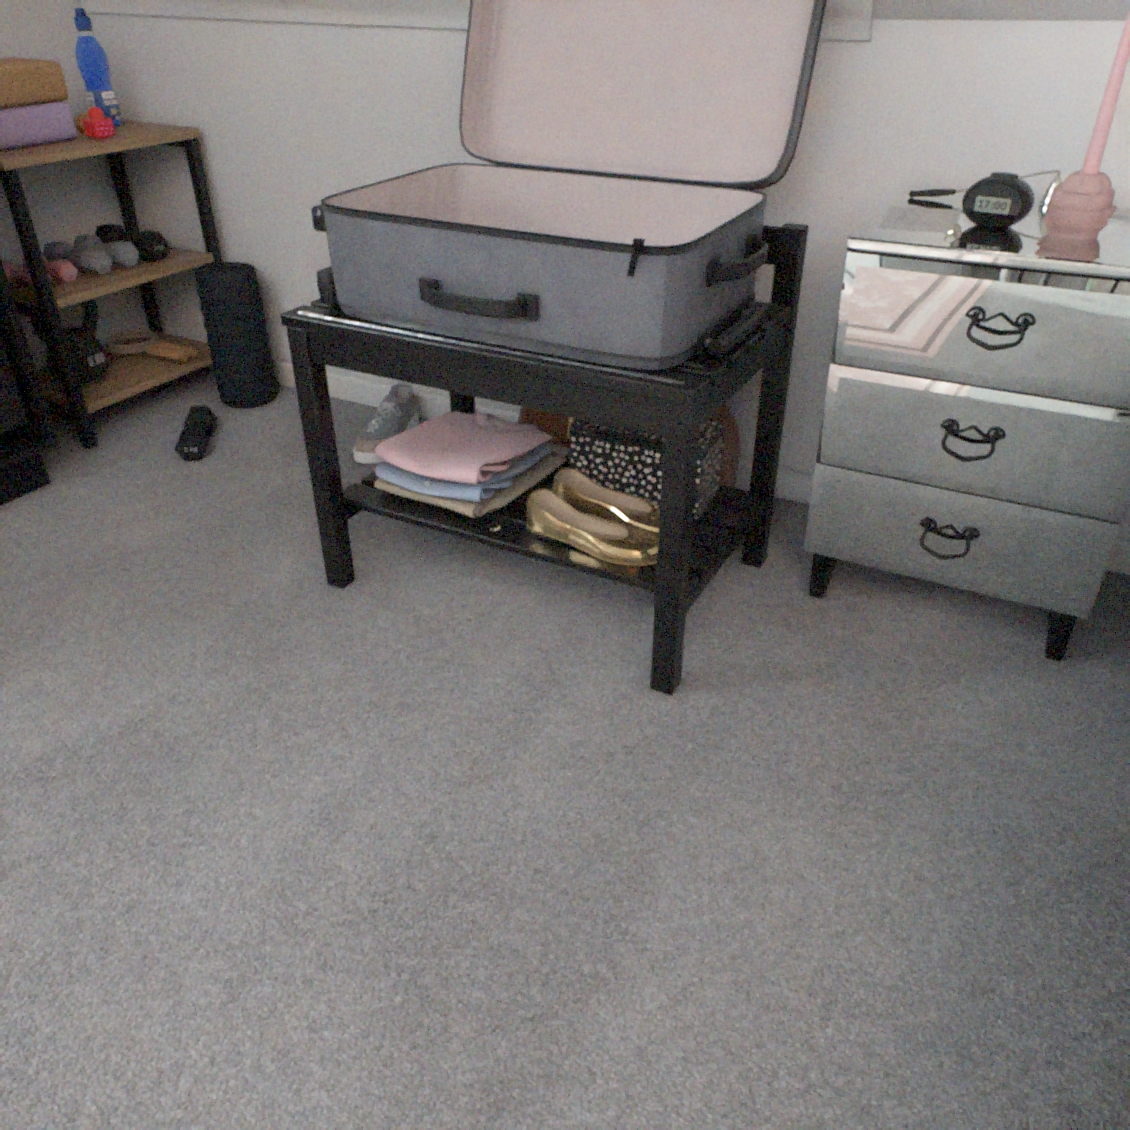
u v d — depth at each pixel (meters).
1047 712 1.474
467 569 1.823
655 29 1.567
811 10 1.460
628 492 1.678
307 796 1.330
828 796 1.327
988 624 1.668
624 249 1.214
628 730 1.441
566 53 1.640
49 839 1.270
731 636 1.640
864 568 1.822
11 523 1.977
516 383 1.374
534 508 1.570
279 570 1.822
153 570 1.824
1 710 1.487
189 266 2.392
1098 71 1.491
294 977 1.096
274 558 1.859
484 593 1.754
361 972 1.100
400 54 2.017
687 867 1.224
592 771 1.368
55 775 1.368
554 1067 1.006
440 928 1.149
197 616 1.696
